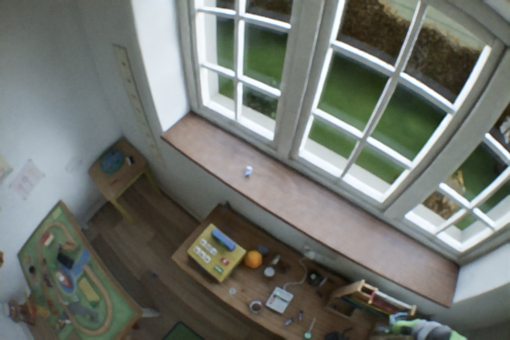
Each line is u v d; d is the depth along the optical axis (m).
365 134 0.697
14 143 0.789
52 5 0.640
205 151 1.023
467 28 0.283
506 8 0.115
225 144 1.057
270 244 1.050
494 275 0.408
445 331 0.277
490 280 0.416
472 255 0.603
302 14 0.527
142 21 0.647
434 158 0.564
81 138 1.361
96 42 0.932
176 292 1.462
